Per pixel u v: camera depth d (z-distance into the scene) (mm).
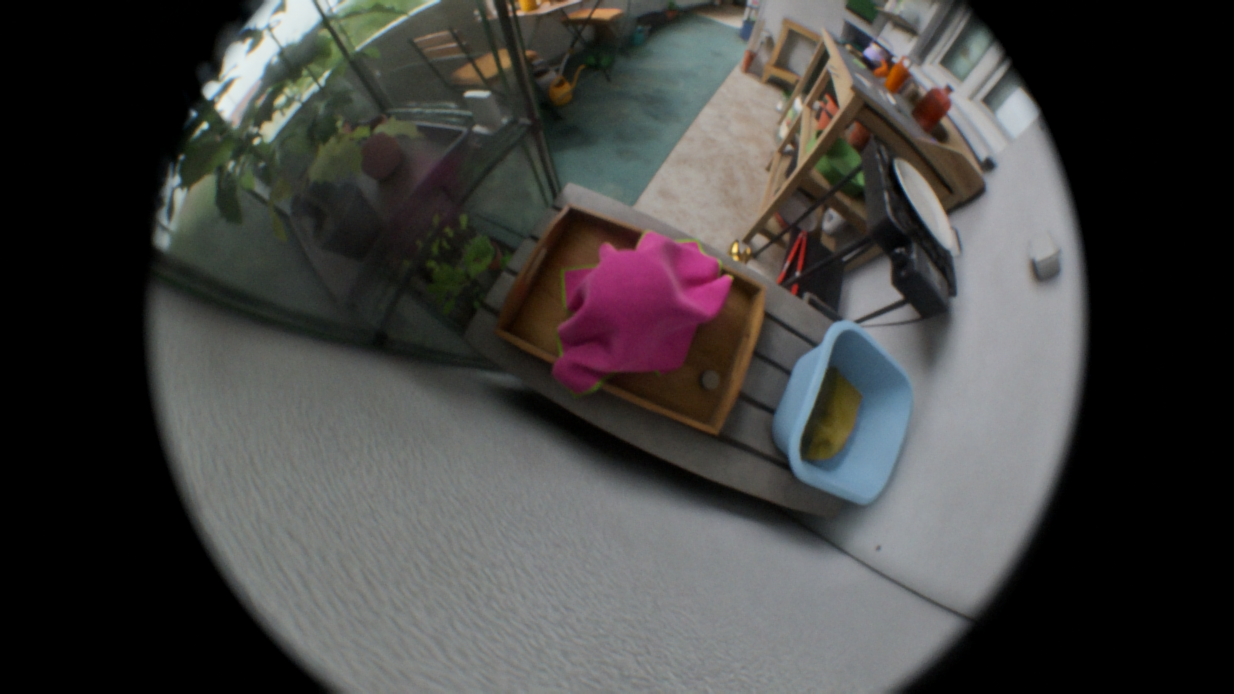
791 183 697
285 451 61
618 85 1429
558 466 347
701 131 1309
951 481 153
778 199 791
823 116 615
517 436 373
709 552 249
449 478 179
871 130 374
